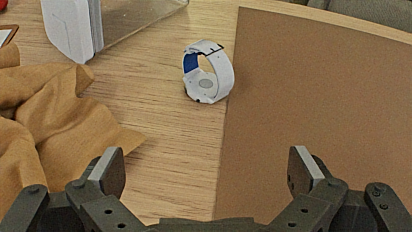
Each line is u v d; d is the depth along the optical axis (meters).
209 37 0.476
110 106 0.370
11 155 0.256
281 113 0.385
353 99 0.416
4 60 0.309
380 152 0.360
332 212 0.109
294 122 0.378
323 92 0.418
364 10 0.637
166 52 0.443
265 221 0.294
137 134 0.331
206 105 0.386
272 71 0.434
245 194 0.311
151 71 0.416
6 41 0.431
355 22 0.565
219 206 0.300
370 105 0.413
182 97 0.391
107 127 0.340
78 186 0.120
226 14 0.524
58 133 0.319
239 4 0.551
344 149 0.359
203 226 0.104
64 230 0.120
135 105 0.375
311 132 0.371
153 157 0.332
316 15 0.559
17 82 0.301
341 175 0.335
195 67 0.403
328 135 0.370
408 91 0.445
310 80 0.431
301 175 0.146
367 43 0.516
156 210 0.294
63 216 0.118
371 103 0.415
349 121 0.389
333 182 0.124
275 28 0.506
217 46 0.359
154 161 0.329
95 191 0.120
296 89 0.416
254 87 0.410
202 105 0.385
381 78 0.456
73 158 0.317
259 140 0.356
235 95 0.397
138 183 0.310
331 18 0.560
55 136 0.316
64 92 0.318
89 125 0.327
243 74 0.424
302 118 0.384
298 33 0.505
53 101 0.332
